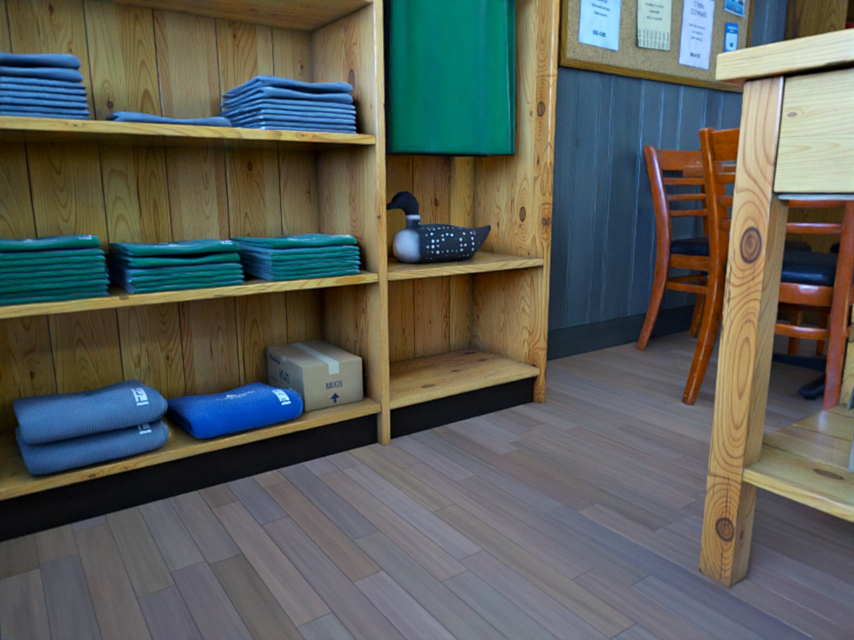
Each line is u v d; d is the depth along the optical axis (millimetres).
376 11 1476
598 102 2462
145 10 1509
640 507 1367
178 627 997
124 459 1336
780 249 993
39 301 1208
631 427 1825
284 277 1481
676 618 1013
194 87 1600
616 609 1036
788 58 879
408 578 1121
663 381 2262
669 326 2971
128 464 1330
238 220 1720
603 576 1124
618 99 2523
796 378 2288
